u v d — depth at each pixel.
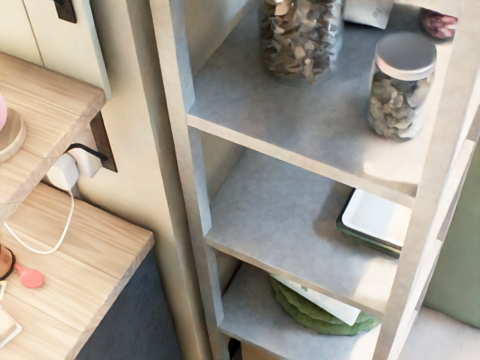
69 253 1.216
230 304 1.577
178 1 0.867
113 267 1.195
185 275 1.391
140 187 1.191
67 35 0.898
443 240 1.647
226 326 1.544
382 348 1.242
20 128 0.885
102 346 1.241
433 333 1.996
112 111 1.055
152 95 1.004
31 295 1.168
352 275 1.197
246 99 1.017
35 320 1.138
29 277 1.184
